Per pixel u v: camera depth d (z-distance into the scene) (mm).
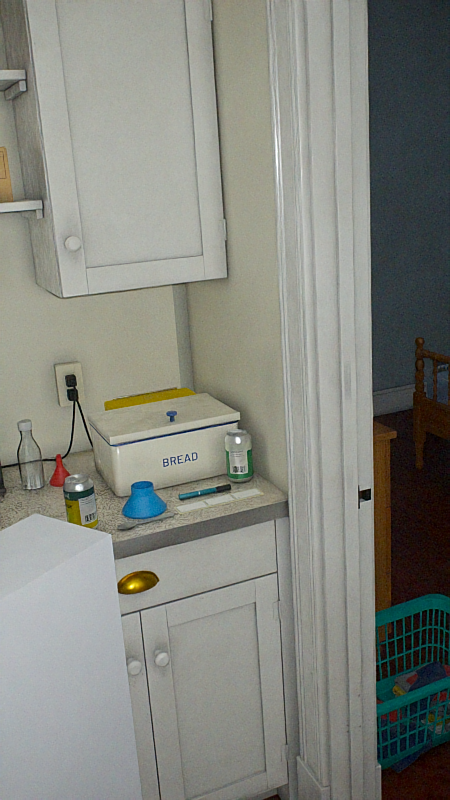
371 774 1971
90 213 1806
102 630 1383
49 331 2148
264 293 1803
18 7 1709
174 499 1888
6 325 2099
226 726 1968
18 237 2057
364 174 1560
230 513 1791
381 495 2534
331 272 1583
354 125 1526
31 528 1416
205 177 1886
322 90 1482
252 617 1919
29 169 1913
